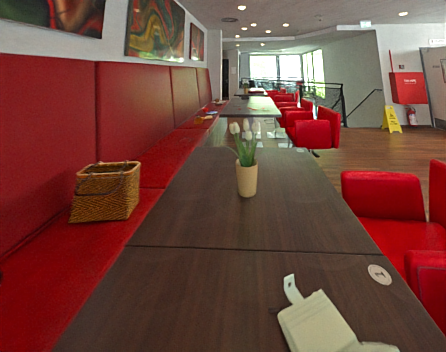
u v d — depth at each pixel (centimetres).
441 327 45.0
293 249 47.2
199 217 58.0
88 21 145.3
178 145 201.9
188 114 324.2
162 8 269.4
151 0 239.6
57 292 67.7
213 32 573.3
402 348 30.2
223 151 105.6
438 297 46.0
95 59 157.6
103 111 146.0
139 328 33.0
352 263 43.6
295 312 33.7
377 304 35.9
